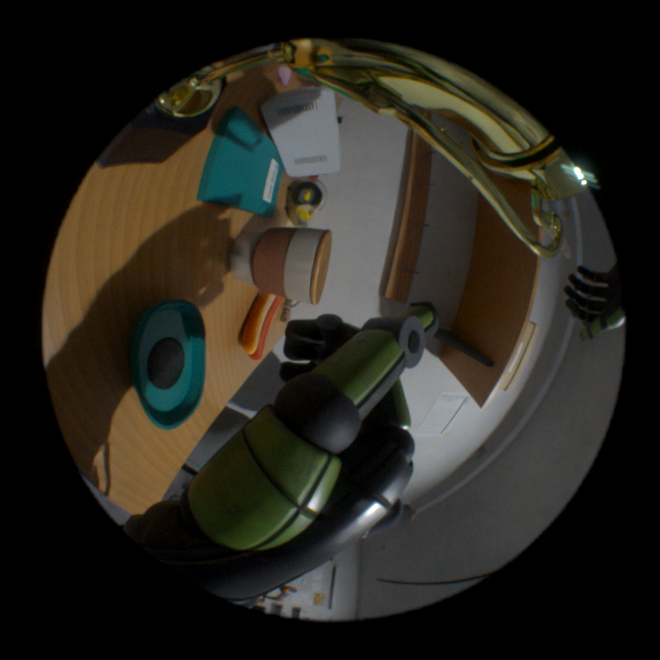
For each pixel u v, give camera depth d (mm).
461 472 933
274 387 640
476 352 353
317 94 63
